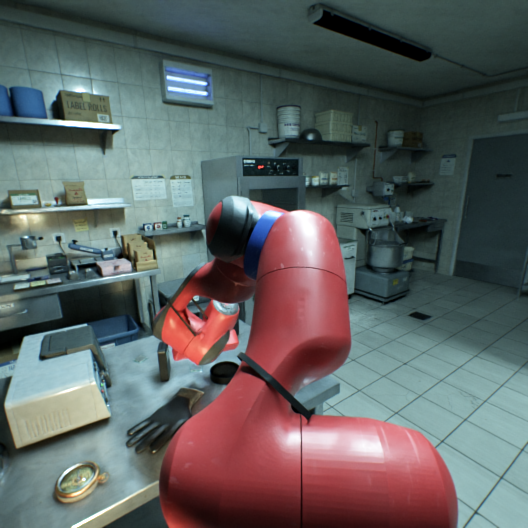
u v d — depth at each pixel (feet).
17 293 6.328
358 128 12.908
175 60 9.192
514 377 8.095
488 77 13.180
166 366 3.317
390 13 7.923
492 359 8.919
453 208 16.060
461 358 9.004
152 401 3.061
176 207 10.137
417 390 7.687
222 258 1.540
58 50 7.645
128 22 8.055
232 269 1.920
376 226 13.194
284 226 1.247
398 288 13.049
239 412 0.899
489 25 8.672
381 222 13.306
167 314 2.424
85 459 2.427
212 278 2.040
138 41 8.439
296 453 0.836
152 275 7.960
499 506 4.932
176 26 8.316
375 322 11.416
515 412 6.893
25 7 7.157
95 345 3.157
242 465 0.824
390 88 14.428
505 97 13.590
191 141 9.960
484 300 13.214
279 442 0.855
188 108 9.694
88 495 2.144
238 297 2.044
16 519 1.999
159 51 8.781
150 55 8.795
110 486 2.204
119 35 8.168
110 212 9.063
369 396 7.523
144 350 4.013
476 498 5.065
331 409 7.117
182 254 10.595
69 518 1.998
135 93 8.783
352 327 11.068
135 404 3.025
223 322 2.516
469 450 5.959
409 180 15.547
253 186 8.781
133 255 8.087
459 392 7.579
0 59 7.104
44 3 7.138
